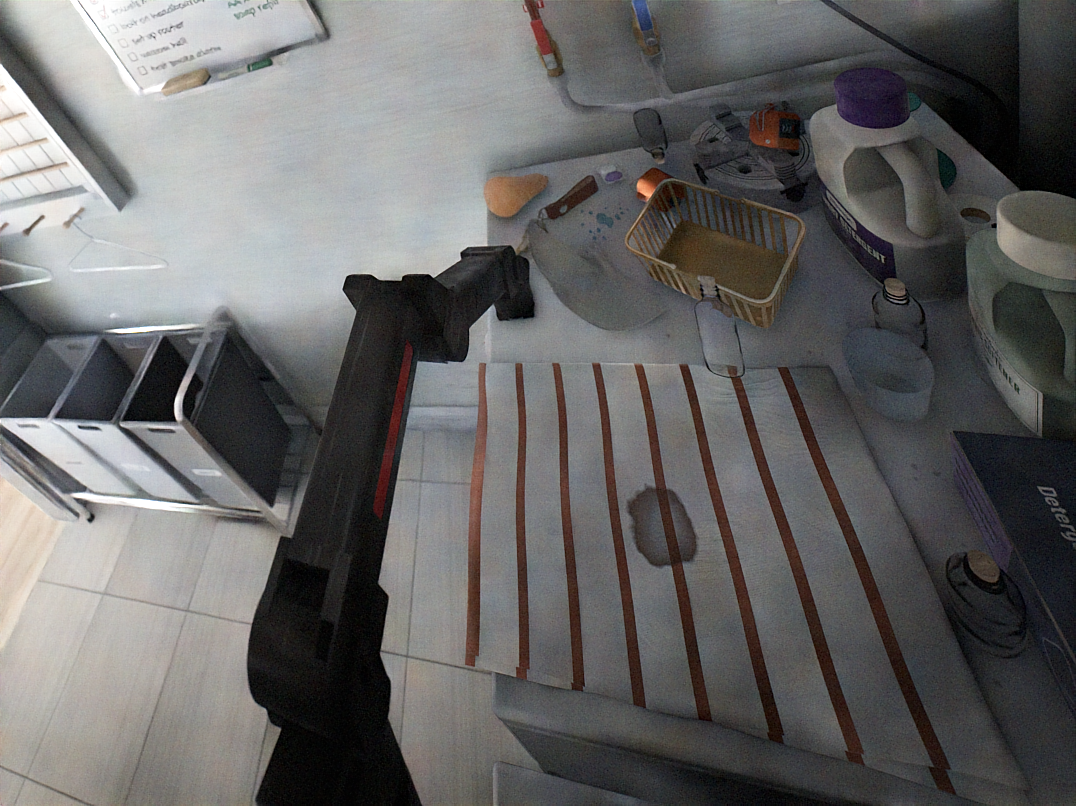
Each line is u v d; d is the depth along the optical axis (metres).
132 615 1.581
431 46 1.023
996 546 0.444
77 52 1.255
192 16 1.115
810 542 0.510
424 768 1.118
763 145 0.765
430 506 1.488
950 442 0.481
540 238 0.839
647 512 0.576
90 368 1.724
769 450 0.575
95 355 1.750
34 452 1.836
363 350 0.477
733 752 0.439
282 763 0.324
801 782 0.417
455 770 1.099
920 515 0.497
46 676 1.547
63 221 1.510
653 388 0.665
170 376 1.650
